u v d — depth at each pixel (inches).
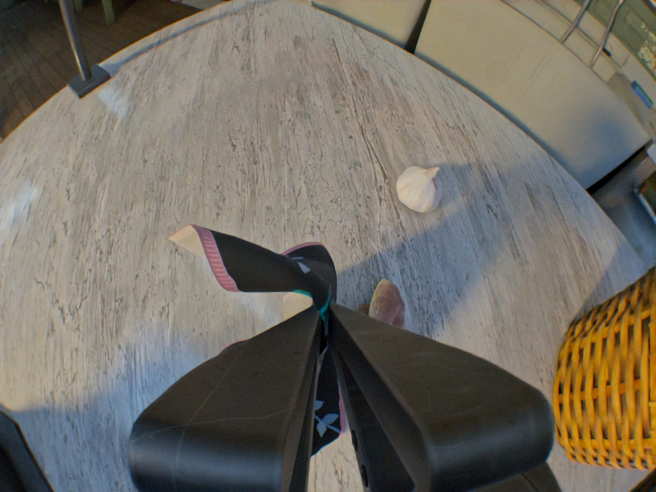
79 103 13.28
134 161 12.22
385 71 18.03
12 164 10.92
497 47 20.73
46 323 8.59
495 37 20.13
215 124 13.78
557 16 25.69
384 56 18.94
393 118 15.96
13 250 9.29
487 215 14.22
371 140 14.88
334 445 8.95
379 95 16.68
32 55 54.40
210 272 10.81
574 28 25.29
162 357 9.23
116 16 64.93
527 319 12.13
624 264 15.44
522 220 14.62
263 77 15.82
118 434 7.69
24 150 11.41
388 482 2.14
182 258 10.83
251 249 3.71
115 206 11.17
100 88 13.96
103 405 8.00
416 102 17.07
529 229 14.46
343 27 20.08
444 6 20.81
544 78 19.71
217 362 2.04
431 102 17.40
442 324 11.41
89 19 64.09
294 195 12.76
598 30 23.64
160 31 17.13
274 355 2.25
